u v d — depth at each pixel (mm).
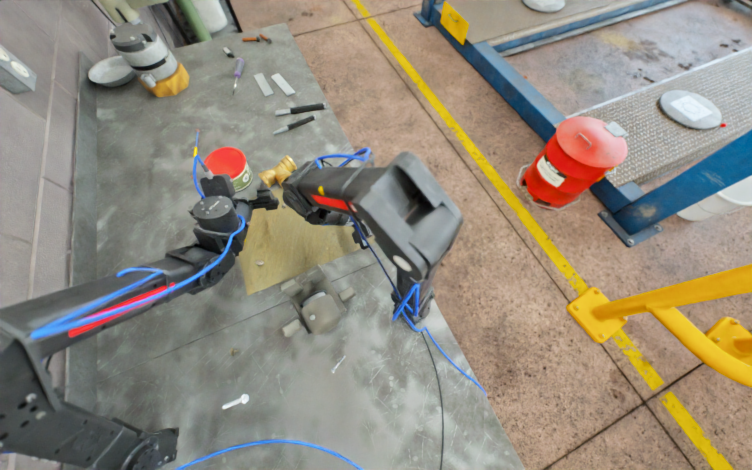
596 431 1274
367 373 579
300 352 597
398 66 2453
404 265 301
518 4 2601
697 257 1657
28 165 634
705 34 2688
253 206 587
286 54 1063
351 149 852
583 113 1957
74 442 329
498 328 1473
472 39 2350
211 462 513
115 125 893
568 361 1403
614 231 1721
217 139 868
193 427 537
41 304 284
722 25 2758
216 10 2300
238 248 523
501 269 1619
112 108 928
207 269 368
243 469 509
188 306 639
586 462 1224
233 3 2911
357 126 2126
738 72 2166
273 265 683
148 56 847
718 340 1397
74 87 888
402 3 2922
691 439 1262
